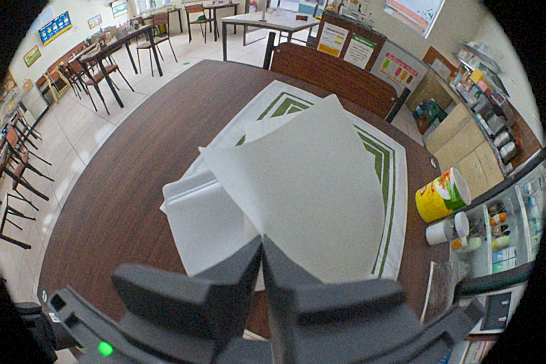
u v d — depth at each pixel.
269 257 0.068
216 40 2.321
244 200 0.105
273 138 0.148
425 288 0.161
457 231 0.136
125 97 1.412
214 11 1.769
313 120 0.141
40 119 1.212
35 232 0.485
